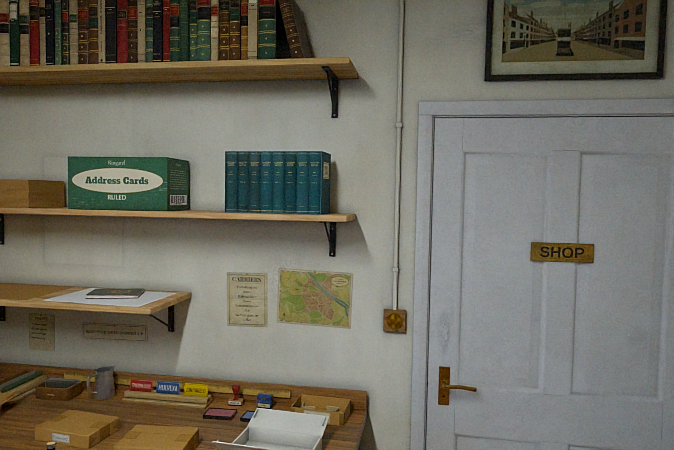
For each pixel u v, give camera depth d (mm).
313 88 2056
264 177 1912
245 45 1876
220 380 2145
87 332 2271
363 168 2039
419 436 2043
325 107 2052
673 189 1863
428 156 1984
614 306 1918
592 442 1951
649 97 1858
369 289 2059
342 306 2079
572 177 1916
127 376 2207
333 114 2041
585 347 1942
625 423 1928
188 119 2148
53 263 2285
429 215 1997
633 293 1905
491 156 1970
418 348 2025
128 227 2217
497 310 1988
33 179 2281
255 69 1898
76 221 2256
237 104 2111
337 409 1954
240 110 2110
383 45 2003
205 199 2154
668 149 1858
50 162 2263
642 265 1895
